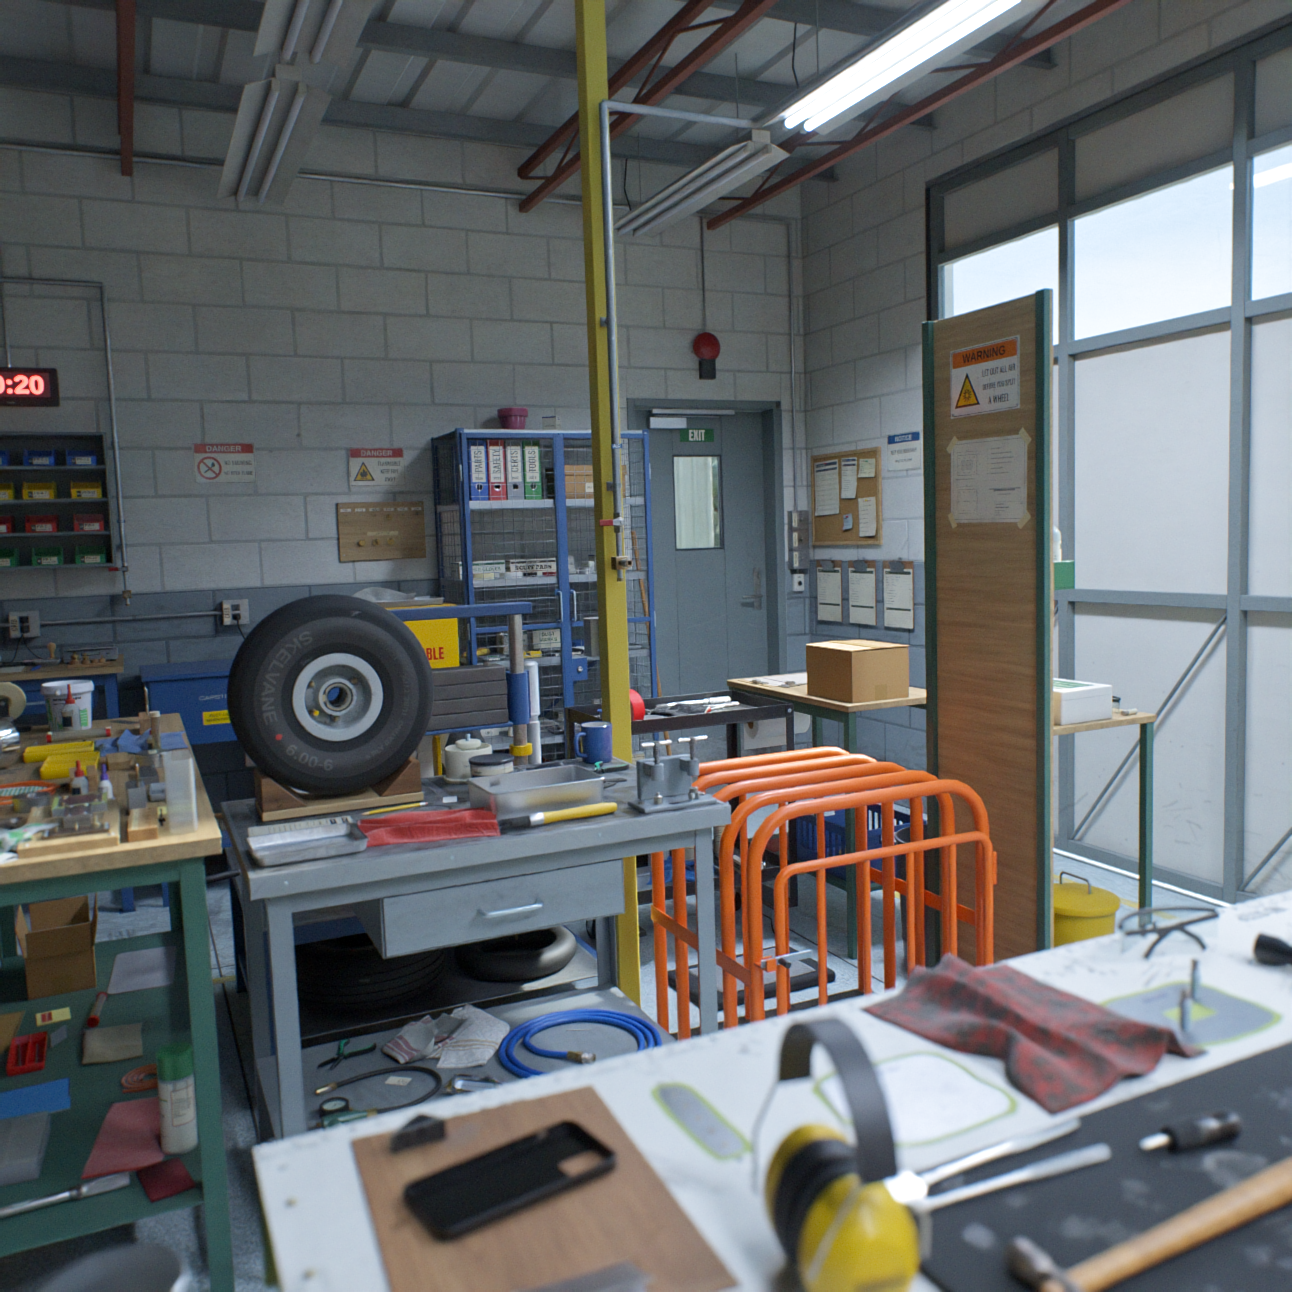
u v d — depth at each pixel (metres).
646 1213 0.874
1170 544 4.023
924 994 1.244
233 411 4.792
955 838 2.695
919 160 5.027
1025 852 2.855
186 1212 2.326
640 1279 0.770
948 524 3.033
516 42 4.158
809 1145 0.788
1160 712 4.085
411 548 5.140
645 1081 1.091
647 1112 1.033
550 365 5.377
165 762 2.560
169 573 4.731
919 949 3.046
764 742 4.306
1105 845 4.394
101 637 4.639
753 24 4.066
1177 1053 1.109
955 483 2.995
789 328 5.917
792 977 3.348
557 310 5.370
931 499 3.068
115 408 4.601
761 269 5.822
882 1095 0.719
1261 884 3.789
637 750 5.367
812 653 3.697
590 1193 0.903
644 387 5.589
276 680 2.321
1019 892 2.885
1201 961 1.335
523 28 4.062
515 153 5.231
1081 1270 0.754
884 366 5.354
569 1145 0.970
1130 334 4.069
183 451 4.721
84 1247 2.221
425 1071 2.472
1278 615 3.664
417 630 4.731
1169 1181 0.880
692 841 2.351
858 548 5.651
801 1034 0.813
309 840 2.168
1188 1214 0.808
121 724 3.214
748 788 2.780
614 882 2.289
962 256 4.835
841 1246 0.715
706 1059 1.132
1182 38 3.778
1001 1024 1.112
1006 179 4.622
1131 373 4.124
